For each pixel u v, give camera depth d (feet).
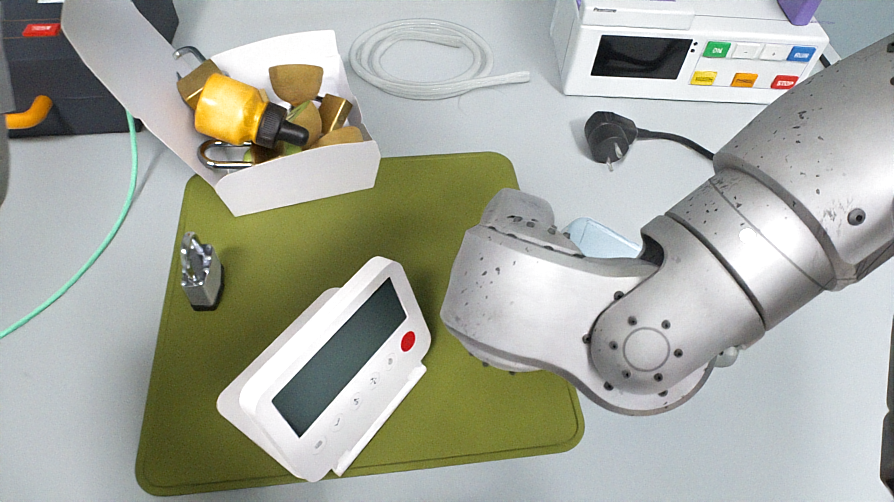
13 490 1.219
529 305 0.677
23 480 1.233
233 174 1.526
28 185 1.746
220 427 1.318
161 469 1.256
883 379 1.459
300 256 1.617
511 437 1.331
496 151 1.910
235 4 2.388
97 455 1.273
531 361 0.692
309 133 1.596
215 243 1.632
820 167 0.618
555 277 0.675
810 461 1.325
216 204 1.719
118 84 1.304
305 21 2.328
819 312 1.577
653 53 1.939
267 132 1.524
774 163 0.646
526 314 0.678
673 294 0.654
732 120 2.058
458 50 2.245
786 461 1.324
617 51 1.936
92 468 1.256
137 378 1.387
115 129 1.873
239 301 1.521
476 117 2.009
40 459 1.261
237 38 2.242
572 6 1.975
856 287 1.633
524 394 1.396
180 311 1.496
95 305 1.503
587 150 1.931
